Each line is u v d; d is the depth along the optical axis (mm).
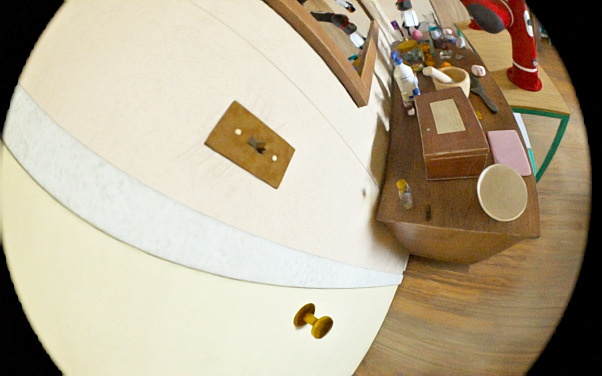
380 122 482
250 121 195
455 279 612
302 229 266
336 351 409
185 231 145
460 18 603
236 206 194
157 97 124
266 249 209
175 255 137
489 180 212
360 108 389
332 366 416
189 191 157
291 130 244
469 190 263
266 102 213
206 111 163
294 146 249
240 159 190
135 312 104
